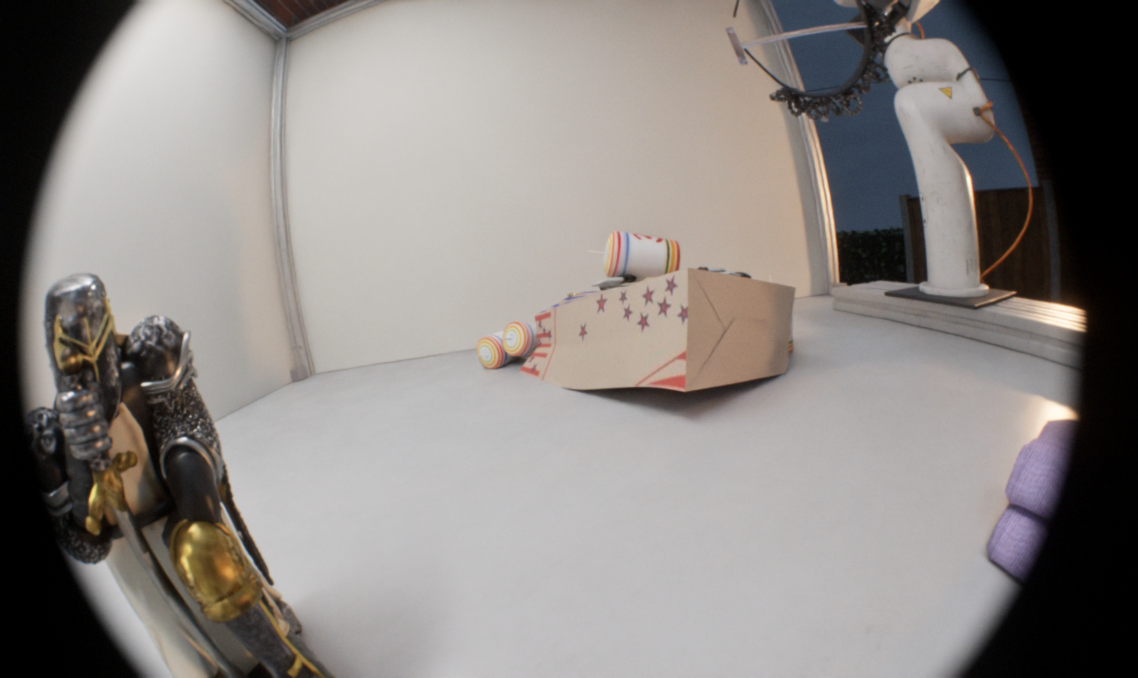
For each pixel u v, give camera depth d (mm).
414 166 713
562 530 188
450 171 717
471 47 667
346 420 421
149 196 336
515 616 131
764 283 306
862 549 113
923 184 334
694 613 116
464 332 772
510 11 651
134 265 318
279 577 148
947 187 293
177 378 73
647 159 718
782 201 732
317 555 172
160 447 66
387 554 177
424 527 202
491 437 326
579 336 421
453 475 265
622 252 375
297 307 745
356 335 770
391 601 141
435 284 755
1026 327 181
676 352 279
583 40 668
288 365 719
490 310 766
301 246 734
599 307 382
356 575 158
